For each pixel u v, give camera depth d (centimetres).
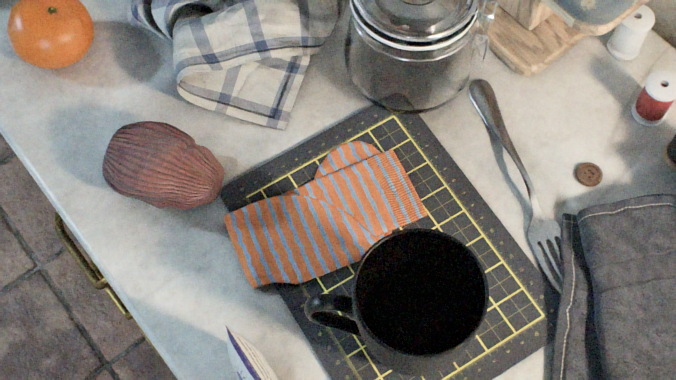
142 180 62.5
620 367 58.9
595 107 70.1
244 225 65.4
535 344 61.3
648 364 59.3
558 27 72.0
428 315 61.2
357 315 51.3
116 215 67.1
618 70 71.6
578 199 66.6
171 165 62.5
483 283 52.2
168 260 65.3
